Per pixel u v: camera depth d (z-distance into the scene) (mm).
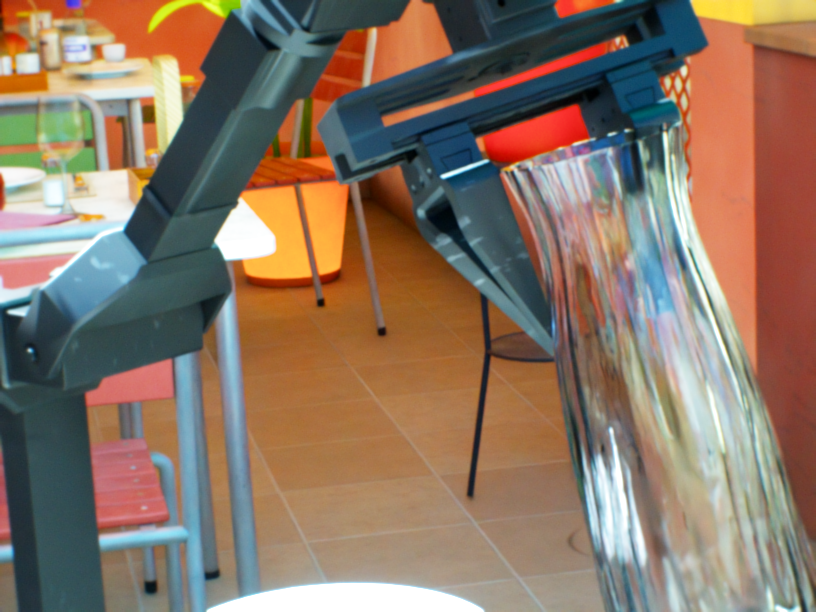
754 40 3702
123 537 2566
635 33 803
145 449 2889
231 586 3624
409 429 4569
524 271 750
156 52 7466
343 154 763
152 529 2577
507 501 4025
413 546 3788
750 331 3918
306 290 6123
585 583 3551
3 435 1002
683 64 805
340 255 6281
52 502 1008
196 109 866
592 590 3516
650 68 773
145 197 899
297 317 5762
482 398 4011
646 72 772
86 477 1024
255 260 6186
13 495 1007
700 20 4027
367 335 5500
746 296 3922
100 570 1038
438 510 3990
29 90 4942
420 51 6633
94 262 908
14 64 5344
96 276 906
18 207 3205
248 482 2951
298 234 6117
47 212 3143
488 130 782
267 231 2884
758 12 3760
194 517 2573
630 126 762
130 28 7428
